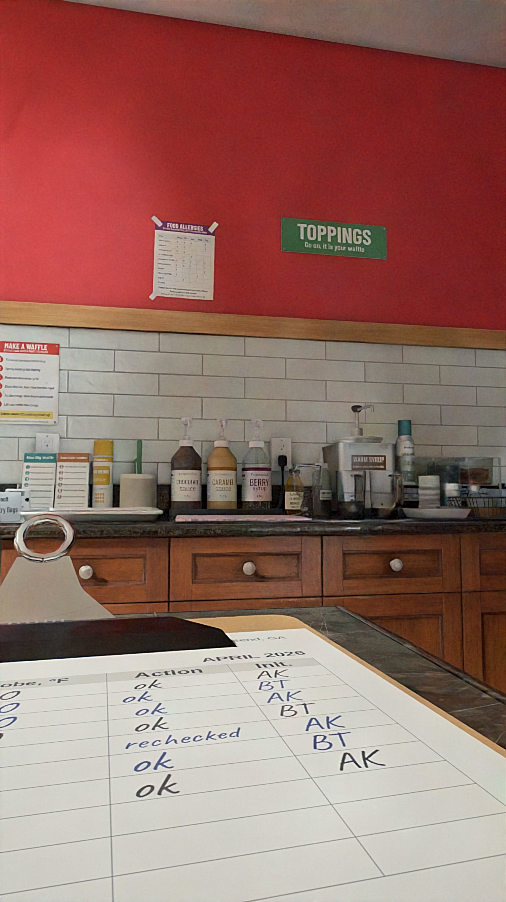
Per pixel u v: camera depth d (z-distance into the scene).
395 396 2.155
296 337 2.087
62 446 1.918
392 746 0.127
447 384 2.198
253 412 2.048
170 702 0.153
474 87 2.330
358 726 0.137
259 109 2.149
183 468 1.822
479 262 2.273
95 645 0.203
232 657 0.196
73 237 1.985
